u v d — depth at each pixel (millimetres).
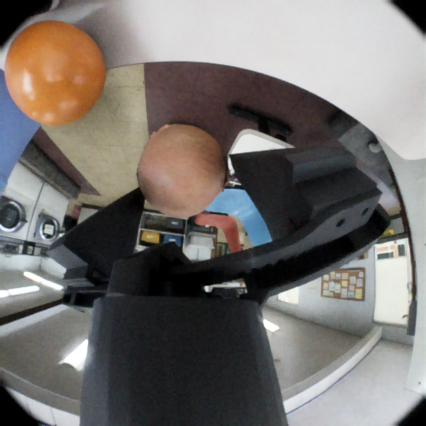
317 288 3987
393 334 1269
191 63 511
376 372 800
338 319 2824
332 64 61
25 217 858
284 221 56
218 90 677
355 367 1109
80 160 1229
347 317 2580
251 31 54
